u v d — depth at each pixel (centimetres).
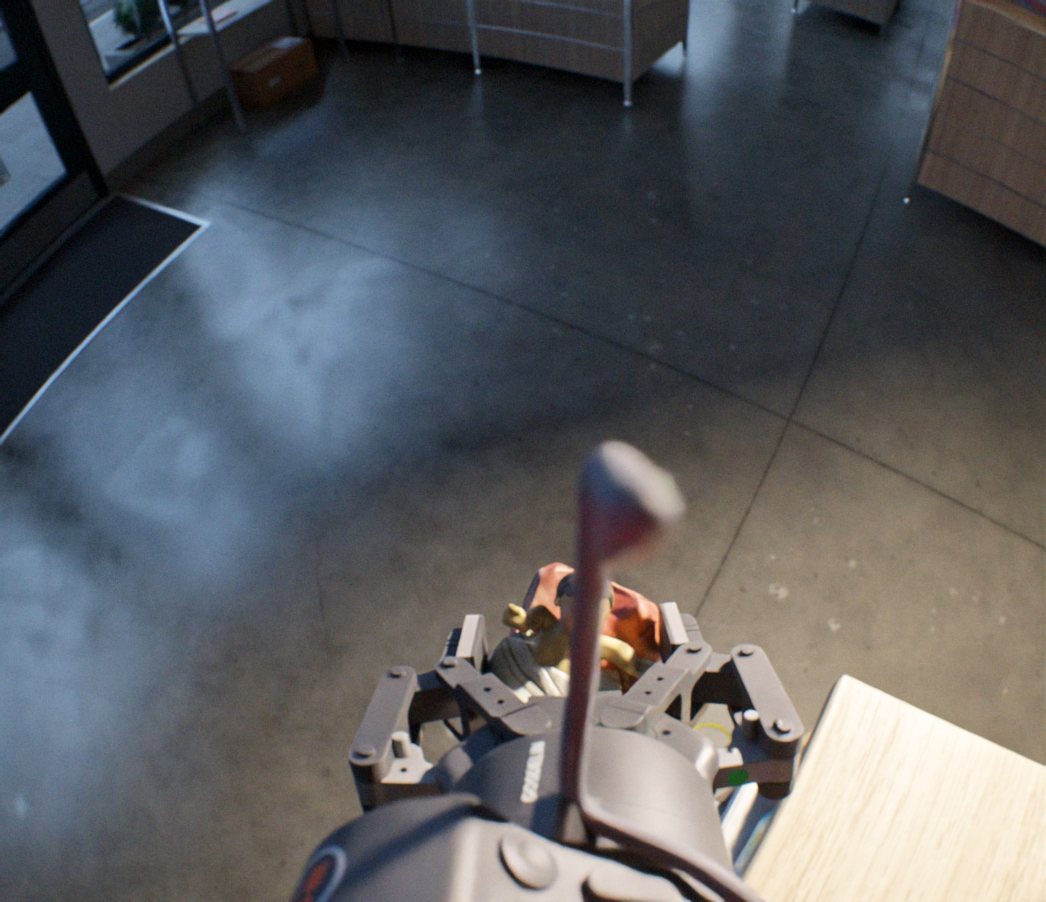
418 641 149.3
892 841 39.3
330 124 275.2
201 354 202.2
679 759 16.2
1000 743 122.9
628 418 178.3
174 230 242.2
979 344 186.7
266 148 269.9
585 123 258.9
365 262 218.6
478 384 187.2
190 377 197.2
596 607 10.1
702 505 163.4
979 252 211.0
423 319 202.0
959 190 207.7
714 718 135.7
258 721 139.8
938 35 334.7
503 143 253.2
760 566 153.7
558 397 183.2
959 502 157.9
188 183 262.3
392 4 279.7
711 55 295.7
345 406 186.2
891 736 43.7
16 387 203.9
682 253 211.8
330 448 178.9
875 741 43.7
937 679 134.0
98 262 238.1
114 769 132.1
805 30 320.1
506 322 199.1
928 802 40.4
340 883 9.5
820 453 169.0
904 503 159.3
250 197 248.6
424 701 24.2
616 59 250.8
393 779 19.5
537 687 26.8
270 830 125.9
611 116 261.4
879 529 156.0
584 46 253.2
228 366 198.2
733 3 341.8
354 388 189.4
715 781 19.0
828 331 191.4
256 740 137.3
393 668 24.4
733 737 20.2
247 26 287.2
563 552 159.2
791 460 168.4
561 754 11.9
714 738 133.3
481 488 169.7
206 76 283.3
